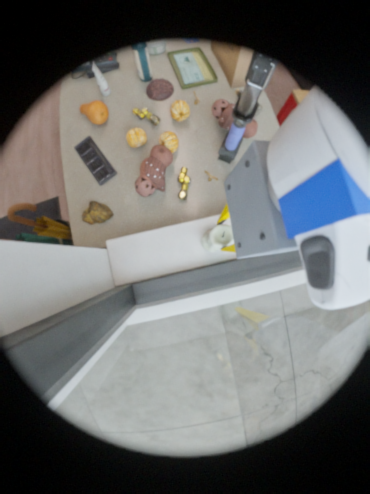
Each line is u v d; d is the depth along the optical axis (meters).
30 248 0.207
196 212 0.517
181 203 0.518
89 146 0.514
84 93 0.537
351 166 0.063
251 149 0.150
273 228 0.137
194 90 0.533
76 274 0.296
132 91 0.535
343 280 0.084
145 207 0.519
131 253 0.439
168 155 0.464
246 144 0.524
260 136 0.524
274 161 0.105
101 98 0.535
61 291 0.248
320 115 0.067
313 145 0.075
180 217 0.516
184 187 0.497
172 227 0.441
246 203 0.172
